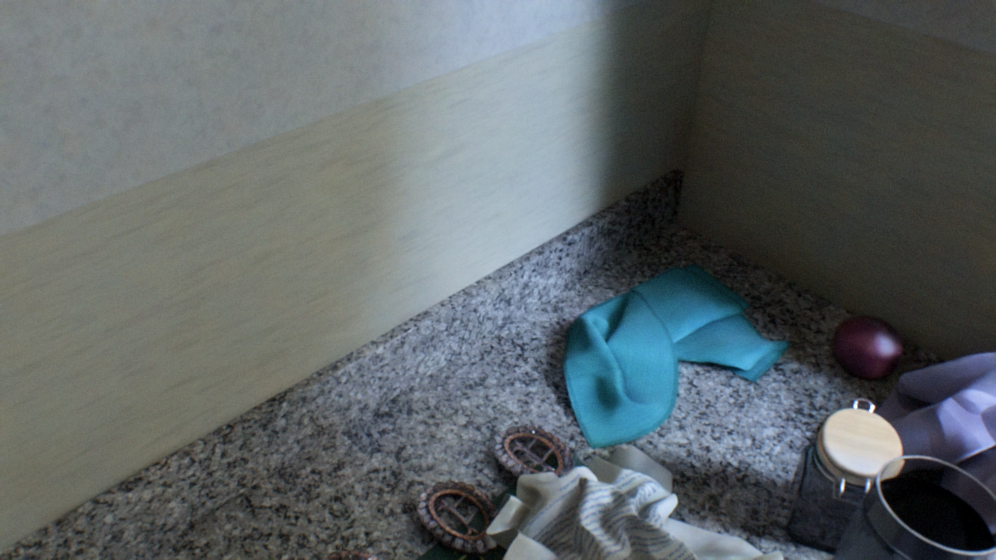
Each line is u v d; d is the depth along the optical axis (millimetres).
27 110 376
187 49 416
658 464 572
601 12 634
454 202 615
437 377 670
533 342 705
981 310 670
